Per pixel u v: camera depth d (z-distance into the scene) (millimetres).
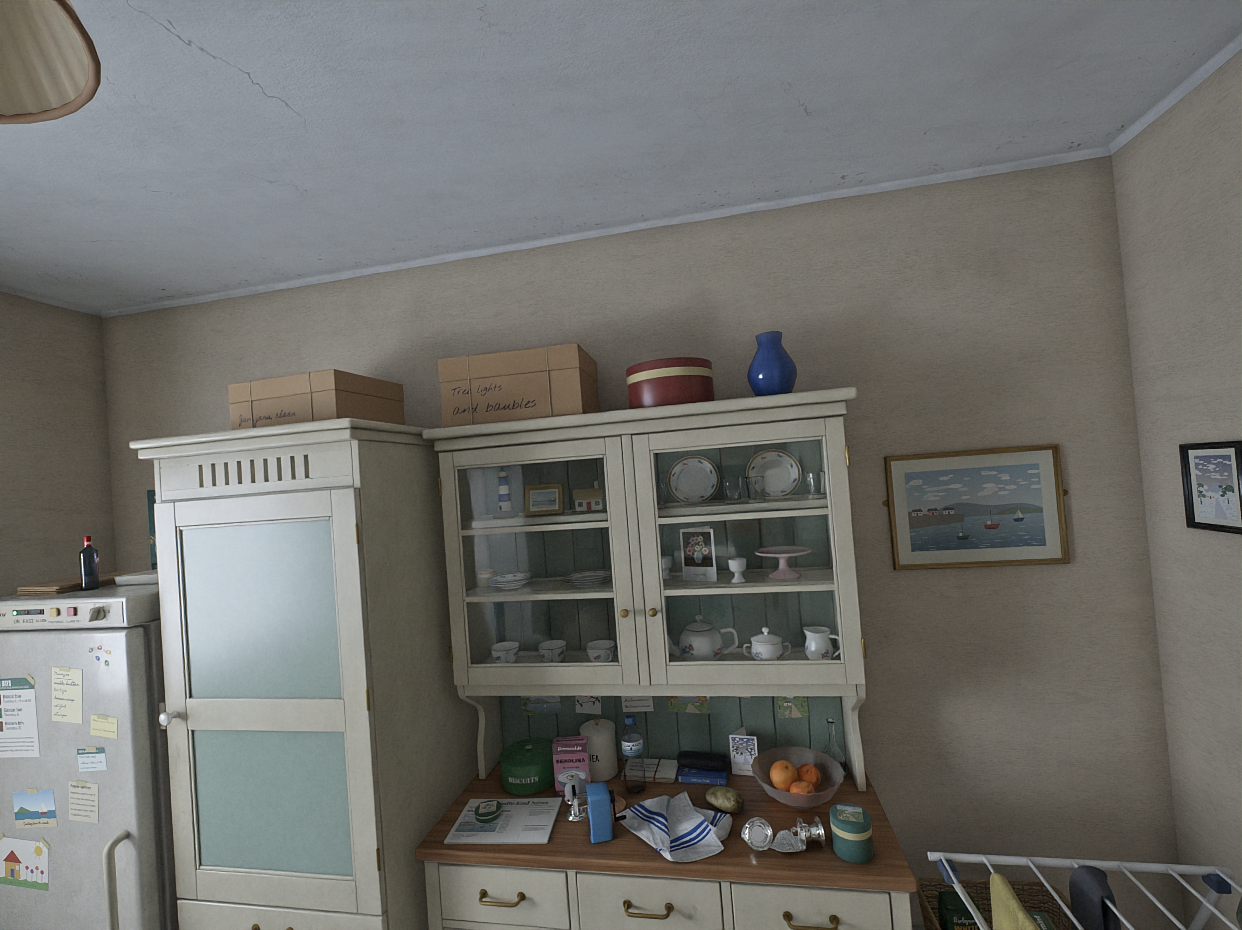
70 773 1412
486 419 1551
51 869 1422
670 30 1009
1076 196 1538
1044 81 1228
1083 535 1530
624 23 985
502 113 1199
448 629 1690
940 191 1605
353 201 1509
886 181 1620
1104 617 1519
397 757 1395
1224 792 1322
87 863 1400
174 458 1443
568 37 1007
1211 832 1369
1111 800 1513
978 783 1576
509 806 1519
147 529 2141
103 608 1395
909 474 1613
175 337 2122
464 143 1293
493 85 1113
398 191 1476
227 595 1393
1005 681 1565
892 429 1626
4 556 1840
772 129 1328
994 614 1571
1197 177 1263
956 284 1595
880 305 1635
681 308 1748
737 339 1714
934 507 1600
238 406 1597
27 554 1900
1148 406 1461
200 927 1393
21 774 1444
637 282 1776
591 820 1344
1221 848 1343
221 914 1381
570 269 1819
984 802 1573
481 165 1386
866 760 1634
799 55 1094
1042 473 1547
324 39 971
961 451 1579
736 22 1002
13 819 1448
